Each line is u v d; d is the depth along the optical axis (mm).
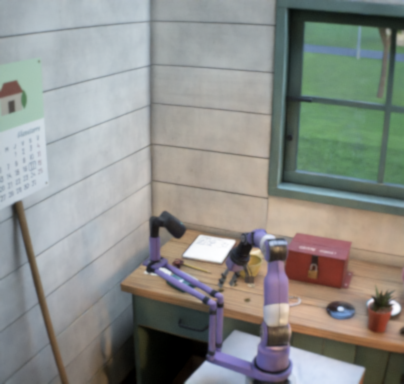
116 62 2045
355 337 1691
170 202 2472
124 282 2005
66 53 1745
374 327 1694
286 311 1451
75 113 1850
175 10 2172
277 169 2209
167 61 2260
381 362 1709
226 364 1548
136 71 2198
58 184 1823
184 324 1973
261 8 2034
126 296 2409
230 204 2357
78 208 1959
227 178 2324
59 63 1720
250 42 2096
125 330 2446
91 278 2111
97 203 2077
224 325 1904
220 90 2210
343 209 2164
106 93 2015
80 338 2085
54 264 1864
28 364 1780
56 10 1652
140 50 2201
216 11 2107
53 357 1921
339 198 2143
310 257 1979
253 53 2106
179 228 1578
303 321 1773
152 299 1993
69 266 1954
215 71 2192
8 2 1441
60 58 1720
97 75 1940
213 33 2143
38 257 1772
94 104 1952
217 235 2414
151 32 2245
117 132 2137
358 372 1625
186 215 2461
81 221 1989
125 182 2258
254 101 2168
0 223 1573
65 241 1910
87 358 2156
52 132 1746
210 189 2378
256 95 2157
